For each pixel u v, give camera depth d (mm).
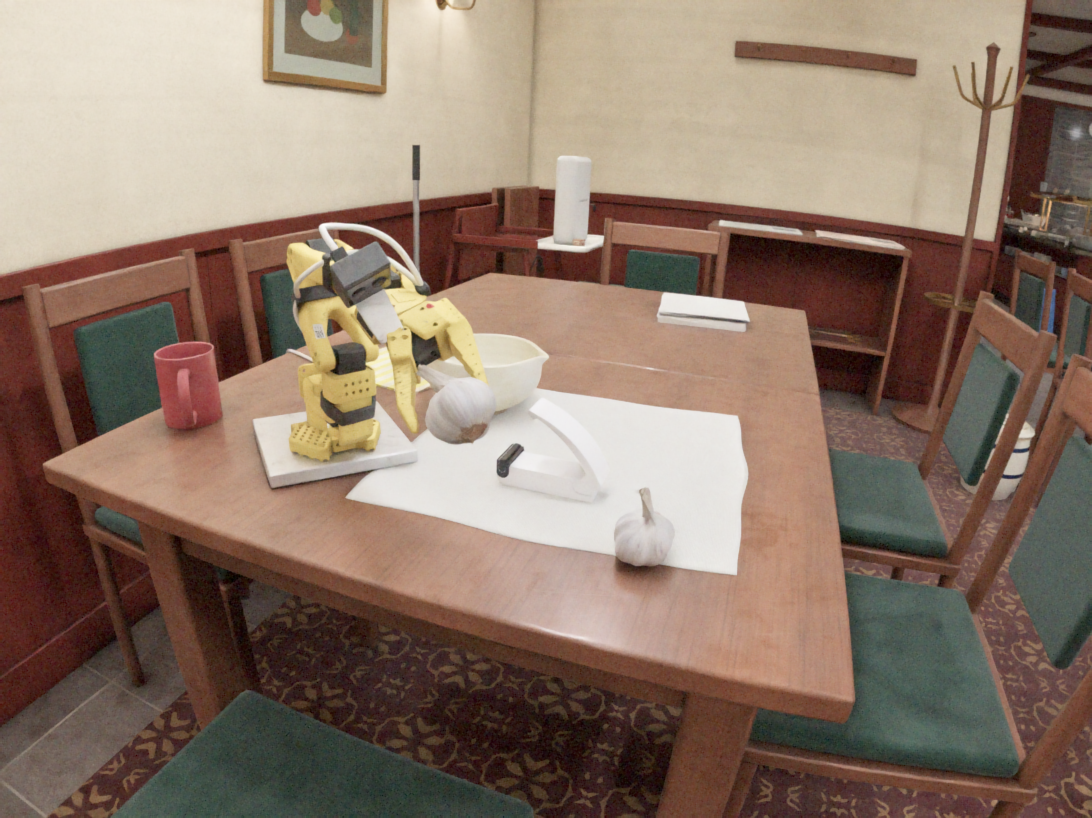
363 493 683
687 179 3294
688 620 515
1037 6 4335
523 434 844
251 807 593
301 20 1663
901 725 723
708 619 516
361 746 689
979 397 1171
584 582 559
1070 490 746
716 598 542
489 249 2472
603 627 505
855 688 789
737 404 981
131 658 1250
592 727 1301
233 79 1501
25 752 1053
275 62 1614
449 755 1215
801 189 3117
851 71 2833
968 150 2761
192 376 790
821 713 440
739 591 551
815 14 2793
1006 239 6660
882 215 3020
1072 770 1099
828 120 2955
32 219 1076
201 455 744
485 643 660
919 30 2646
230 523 612
